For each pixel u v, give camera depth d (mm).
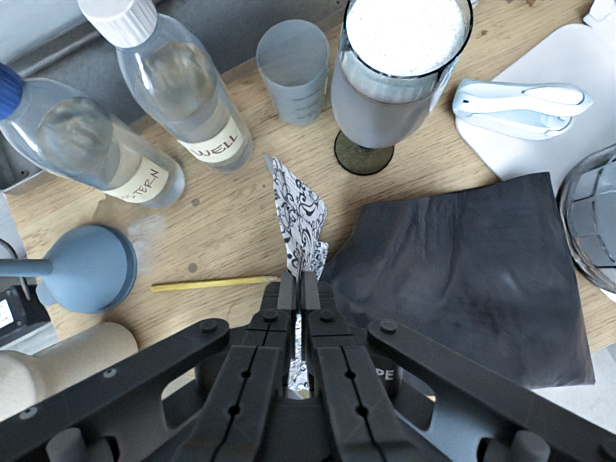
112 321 327
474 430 63
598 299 287
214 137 245
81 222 341
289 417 57
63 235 319
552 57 308
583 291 289
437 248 278
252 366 63
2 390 193
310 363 92
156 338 321
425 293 288
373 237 256
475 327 280
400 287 285
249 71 333
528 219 270
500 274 284
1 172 345
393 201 248
